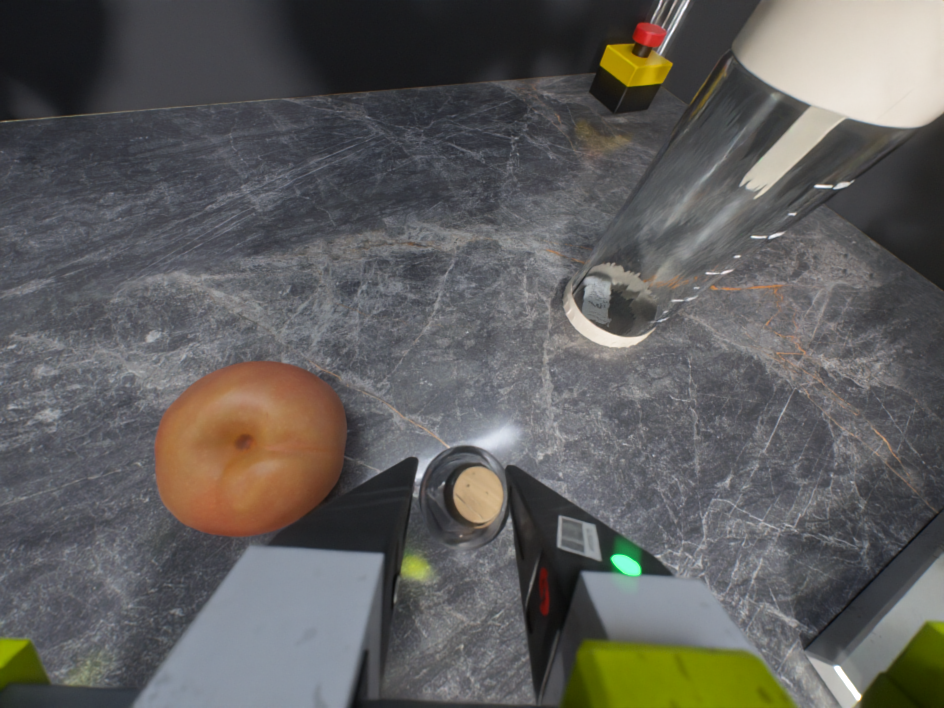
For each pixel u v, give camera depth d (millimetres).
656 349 241
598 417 209
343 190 292
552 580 62
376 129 348
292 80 347
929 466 217
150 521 156
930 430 232
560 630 57
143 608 141
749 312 271
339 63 351
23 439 167
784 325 268
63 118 300
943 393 250
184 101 326
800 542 184
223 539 156
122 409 180
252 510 111
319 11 311
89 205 251
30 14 248
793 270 306
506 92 425
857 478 207
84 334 199
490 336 231
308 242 256
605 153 375
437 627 148
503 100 413
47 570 143
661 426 210
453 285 251
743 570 174
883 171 325
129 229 243
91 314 206
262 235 255
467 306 242
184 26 284
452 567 160
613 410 212
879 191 331
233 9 288
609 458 196
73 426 173
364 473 177
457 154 341
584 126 402
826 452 214
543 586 68
